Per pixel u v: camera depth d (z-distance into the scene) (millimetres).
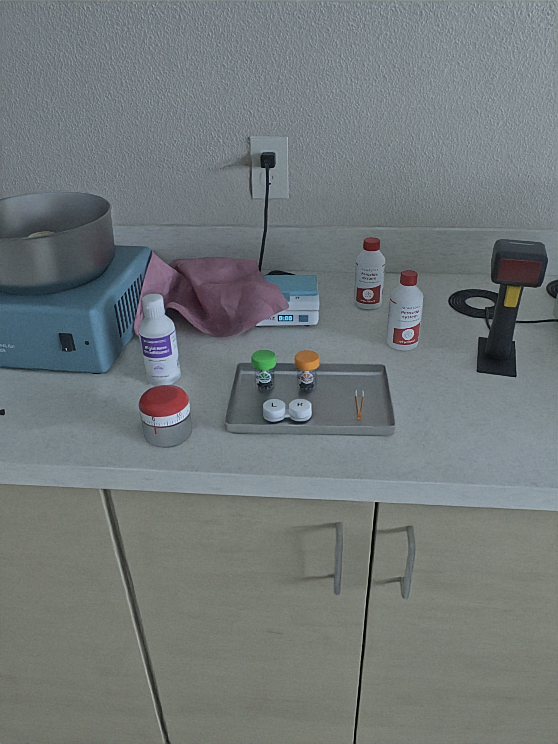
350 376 873
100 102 1081
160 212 1183
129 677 1009
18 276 830
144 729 1102
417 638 883
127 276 932
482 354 915
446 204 1127
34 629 955
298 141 1088
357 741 1060
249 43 1009
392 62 1006
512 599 818
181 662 971
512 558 774
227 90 1052
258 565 824
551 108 1024
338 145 1086
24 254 812
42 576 879
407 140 1071
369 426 748
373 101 1041
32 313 835
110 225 904
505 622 846
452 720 997
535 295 1094
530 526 741
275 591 852
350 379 867
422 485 690
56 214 993
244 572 835
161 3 988
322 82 1032
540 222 1130
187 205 1171
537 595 809
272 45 1008
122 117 1091
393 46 993
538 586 799
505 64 994
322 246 1174
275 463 719
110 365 887
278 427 756
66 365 877
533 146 1059
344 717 1020
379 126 1063
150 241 1199
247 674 974
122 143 1117
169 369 852
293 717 1034
